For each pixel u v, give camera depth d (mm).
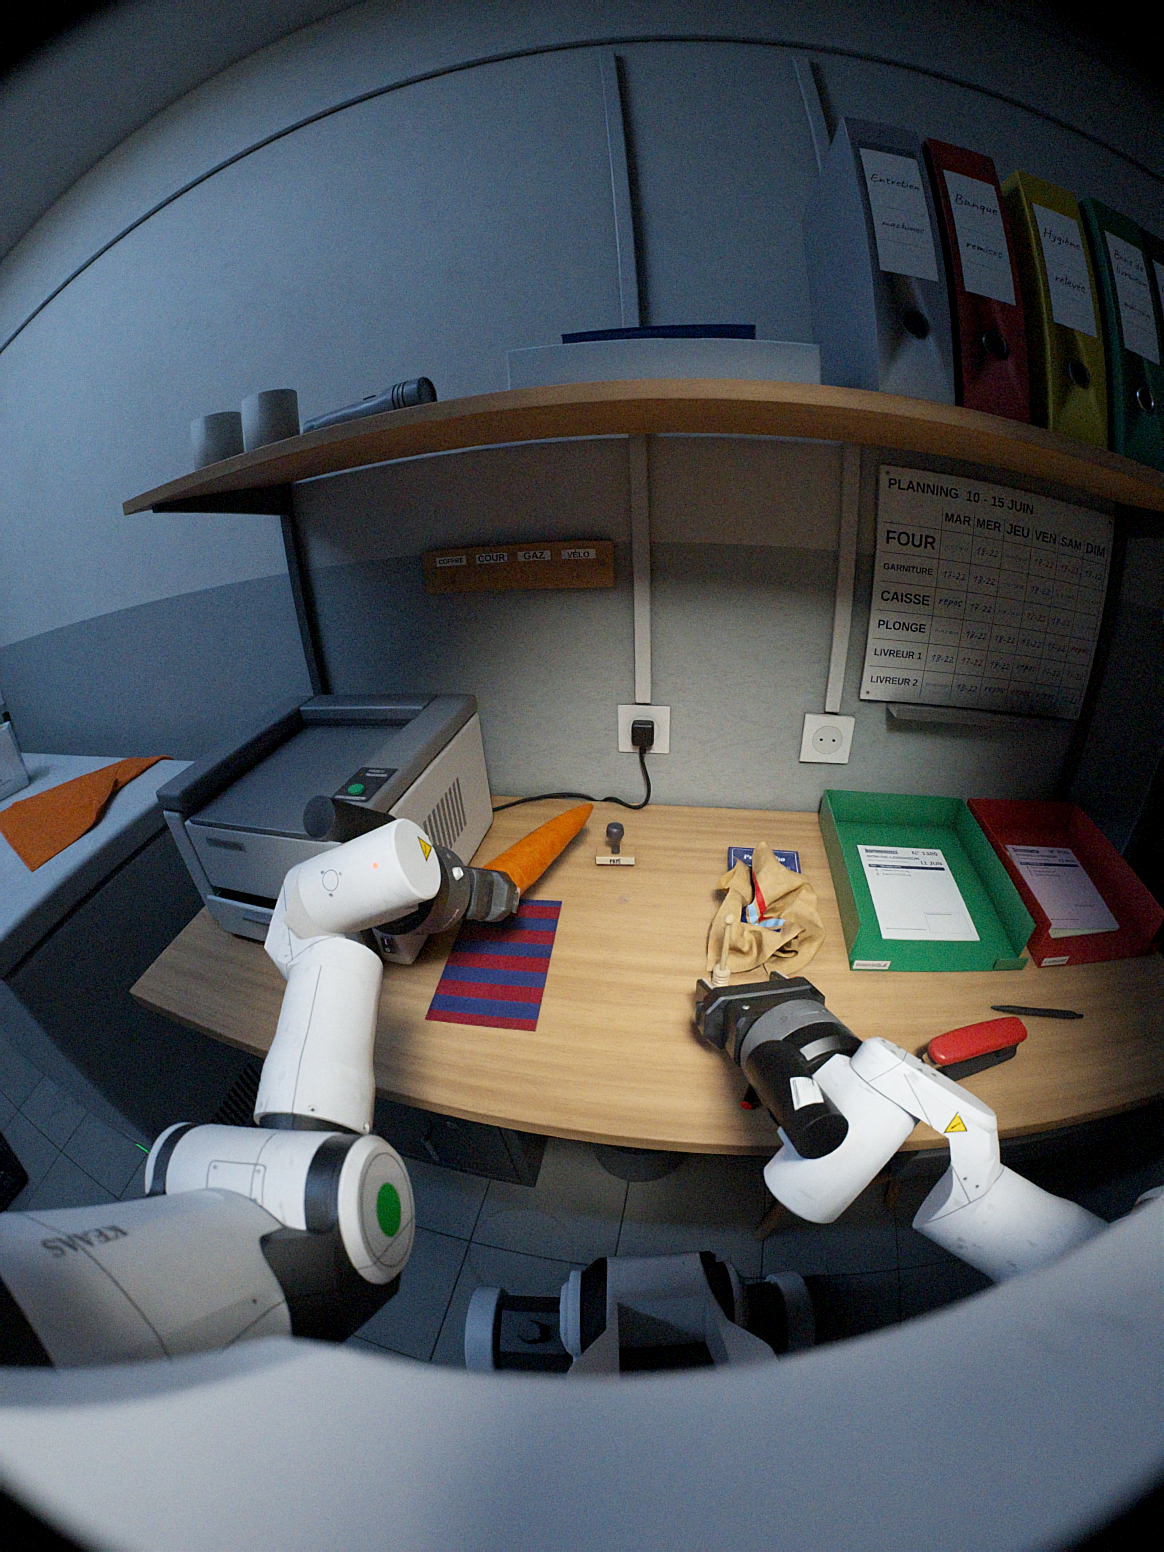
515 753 985
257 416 501
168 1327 78
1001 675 726
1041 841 777
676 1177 1031
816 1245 834
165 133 358
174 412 749
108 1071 698
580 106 405
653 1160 942
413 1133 989
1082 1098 379
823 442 642
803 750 868
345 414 501
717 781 936
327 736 817
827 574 735
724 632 811
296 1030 287
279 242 566
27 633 1103
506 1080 521
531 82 377
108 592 979
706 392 395
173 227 525
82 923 696
